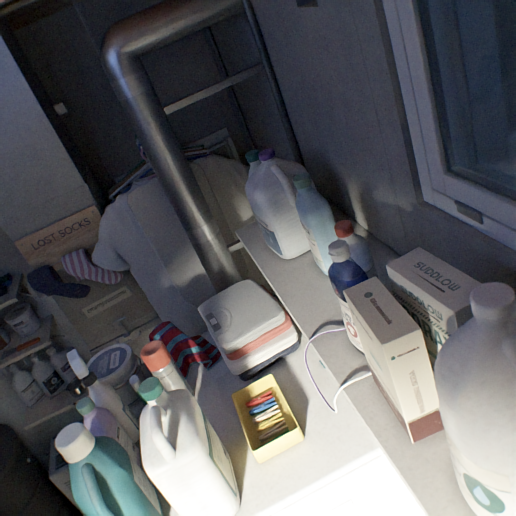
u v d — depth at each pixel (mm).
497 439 527
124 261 1863
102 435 1158
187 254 1791
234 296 1473
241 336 1314
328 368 933
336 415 1187
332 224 1100
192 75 2141
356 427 1142
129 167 2219
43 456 2713
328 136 1226
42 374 2385
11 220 1838
